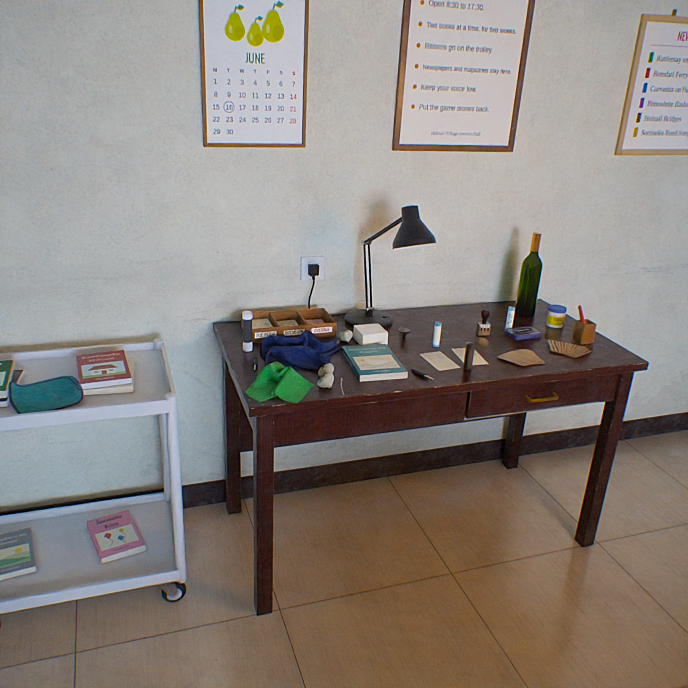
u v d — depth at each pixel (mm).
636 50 2443
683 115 2622
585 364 2157
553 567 2390
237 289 2326
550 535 2550
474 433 2921
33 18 1840
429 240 2048
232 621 2096
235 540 2438
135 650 1979
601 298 2856
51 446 2331
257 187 2212
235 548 2400
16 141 1941
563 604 2230
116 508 2372
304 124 2166
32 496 2381
